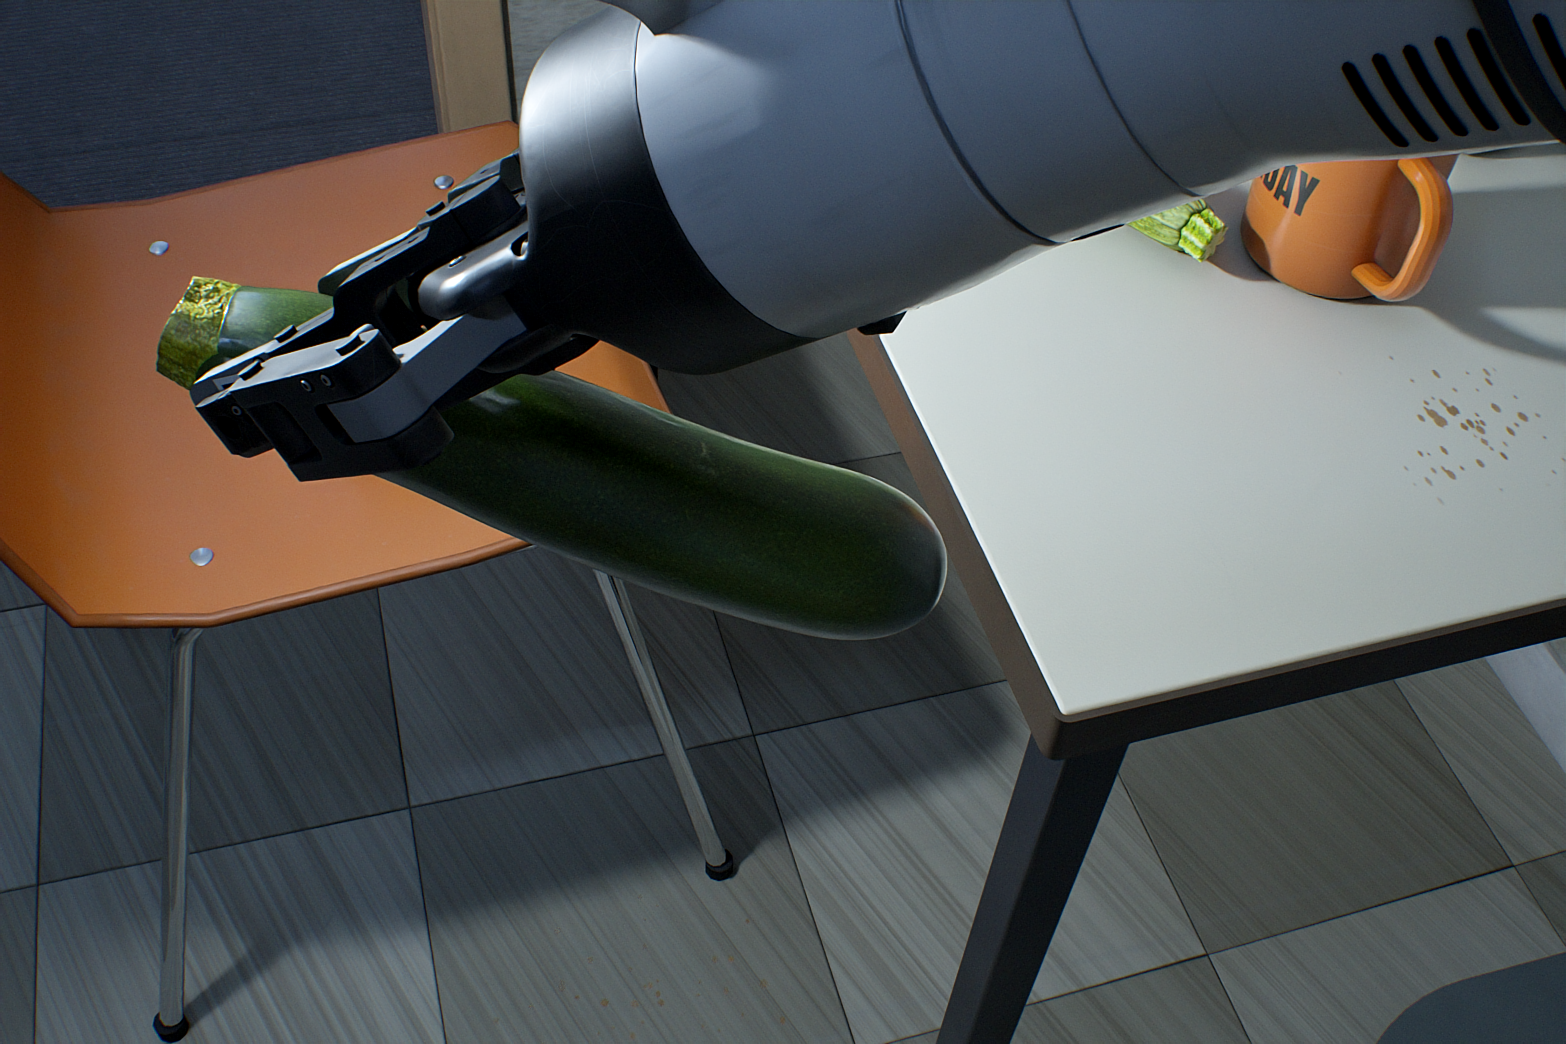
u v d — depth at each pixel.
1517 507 0.595
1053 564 0.562
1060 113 0.228
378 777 1.325
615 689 1.403
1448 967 1.259
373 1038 1.168
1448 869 1.323
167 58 2.058
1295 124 0.218
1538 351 0.661
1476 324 0.671
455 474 0.371
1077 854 0.685
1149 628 0.544
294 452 0.316
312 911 1.237
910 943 1.250
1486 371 0.649
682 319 0.280
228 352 0.361
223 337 0.361
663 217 0.264
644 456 0.374
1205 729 1.410
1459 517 0.590
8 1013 1.162
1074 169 0.236
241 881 1.250
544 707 1.385
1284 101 0.215
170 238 1.097
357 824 1.293
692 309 0.277
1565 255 0.710
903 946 1.248
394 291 0.327
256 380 0.304
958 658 1.450
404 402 0.278
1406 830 1.348
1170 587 0.558
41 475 0.897
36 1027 1.156
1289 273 0.671
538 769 1.341
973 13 0.227
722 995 1.210
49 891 1.233
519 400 0.371
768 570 0.382
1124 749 0.623
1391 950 1.267
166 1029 1.146
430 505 0.931
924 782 1.356
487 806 1.313
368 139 1.955
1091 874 1.302
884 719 1.399
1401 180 0.621
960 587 1.509
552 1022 1.187
